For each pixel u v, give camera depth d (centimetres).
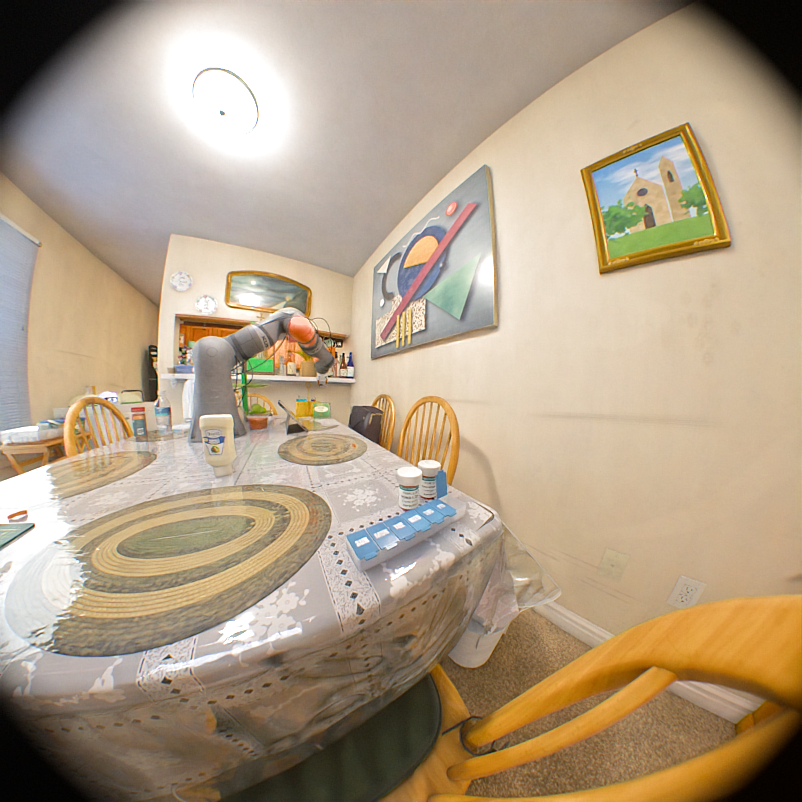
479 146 70.8
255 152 66.9
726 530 24.2
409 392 134.2
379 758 11.5
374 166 86.4
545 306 62.8
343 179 93.9
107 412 96.6
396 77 42.1
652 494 39.8
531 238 62.5
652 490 39.9
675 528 34.1
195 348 57.9
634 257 37.9
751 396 21.8
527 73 34.6
